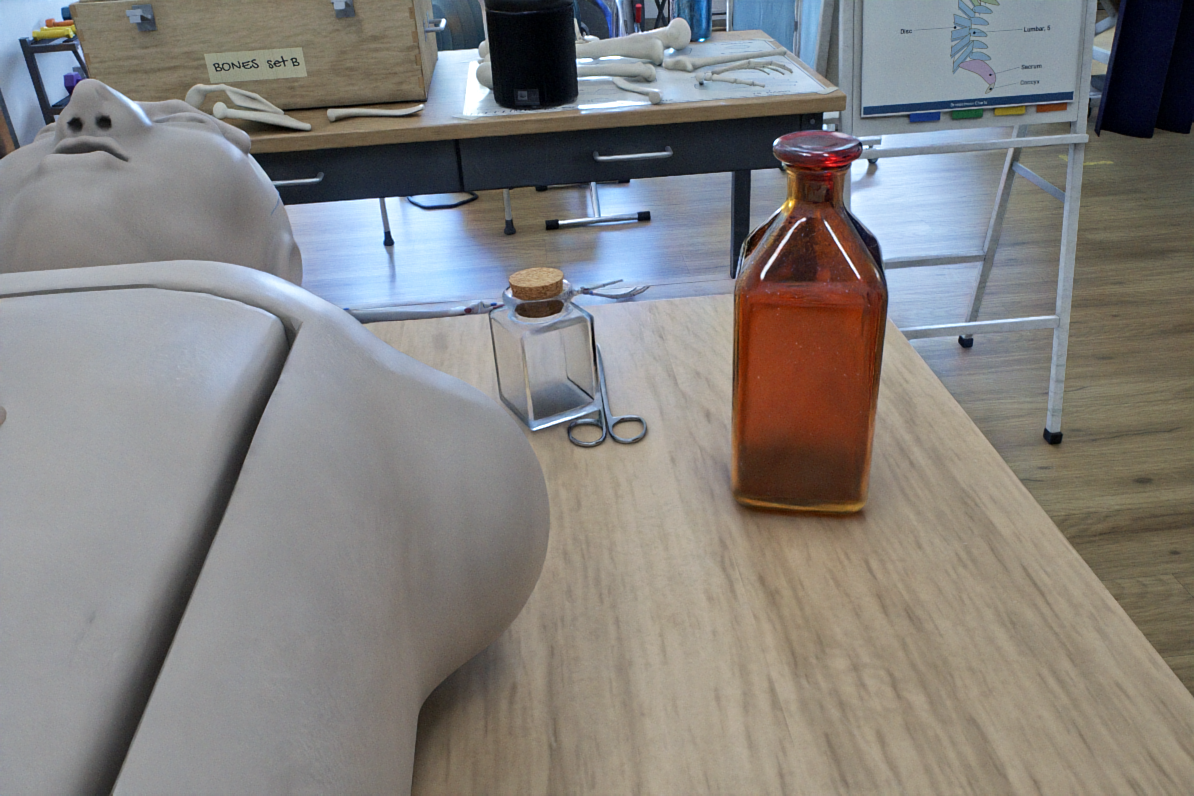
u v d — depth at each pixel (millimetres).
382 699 270
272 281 354
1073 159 1990
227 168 516
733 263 2486
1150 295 2801
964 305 2807
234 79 1782
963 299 2842
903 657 437
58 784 168
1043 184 2129
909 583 478
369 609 274
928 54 1895
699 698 422
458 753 404
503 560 366
